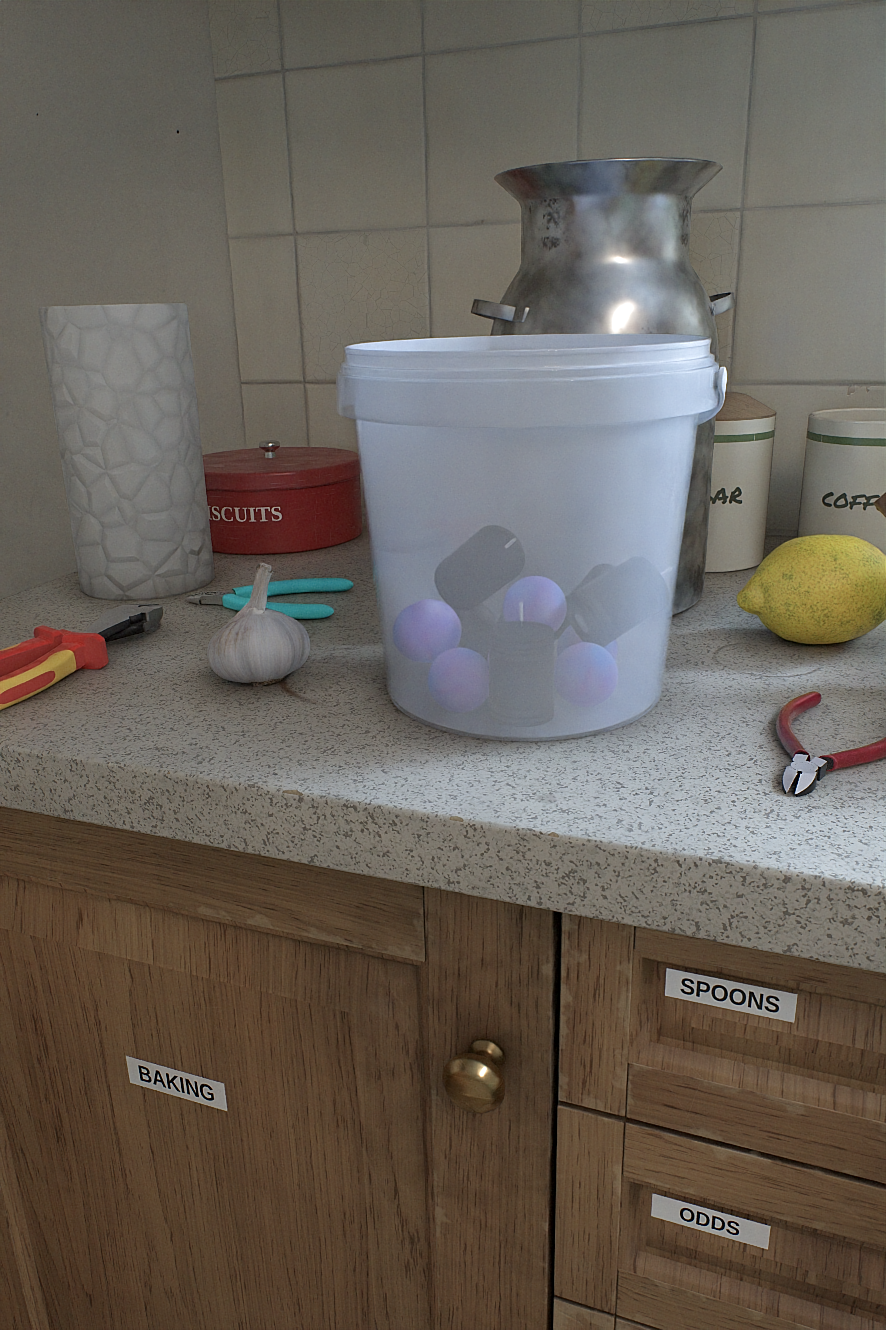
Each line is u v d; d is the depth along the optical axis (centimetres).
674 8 86.2
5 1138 75.1
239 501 93.0
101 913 63.1
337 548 96.5
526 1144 55.8
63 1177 73.1
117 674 64.9
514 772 49.9
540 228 66.6
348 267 104.0
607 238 64.5
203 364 114.6
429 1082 57.0
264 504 92.9
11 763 54.9
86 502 79.0
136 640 71.4
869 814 45.0
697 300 66.6
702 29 86.0
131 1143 68.8
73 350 74.8
